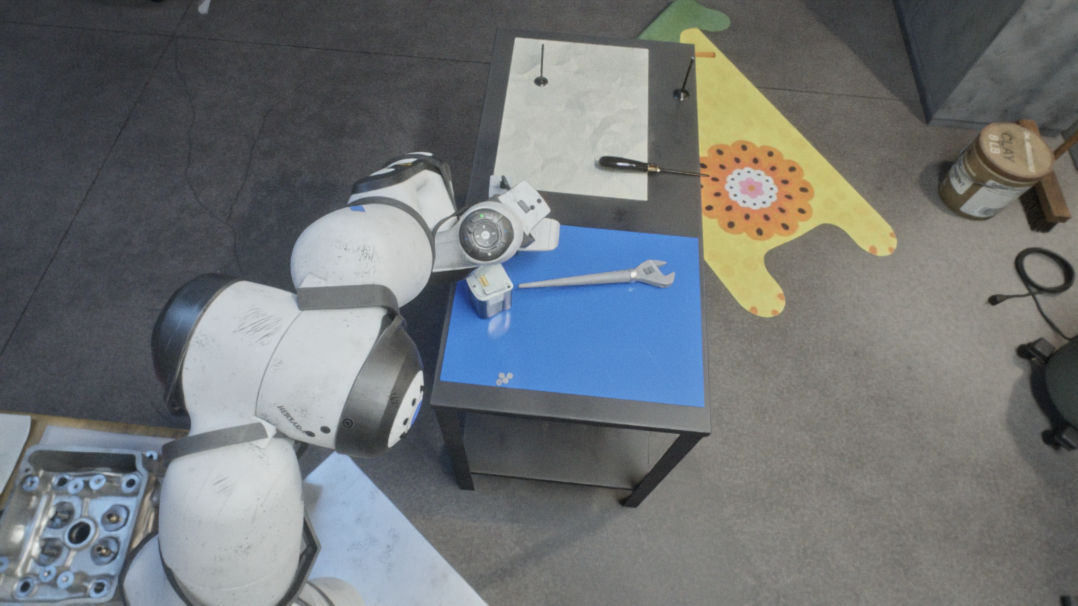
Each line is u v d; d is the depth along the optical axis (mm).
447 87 2254
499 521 1554
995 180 1871
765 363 1773
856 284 1904
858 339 1816
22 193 1989
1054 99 2066
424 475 1602
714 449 1653
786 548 1540
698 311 1098
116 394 1684
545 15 2452
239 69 2272
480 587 1482
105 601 707
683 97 1339
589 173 1239
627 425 1002
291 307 501
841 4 2529
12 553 736
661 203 1209
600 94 1342
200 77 2249
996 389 1752
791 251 1955
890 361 1785
